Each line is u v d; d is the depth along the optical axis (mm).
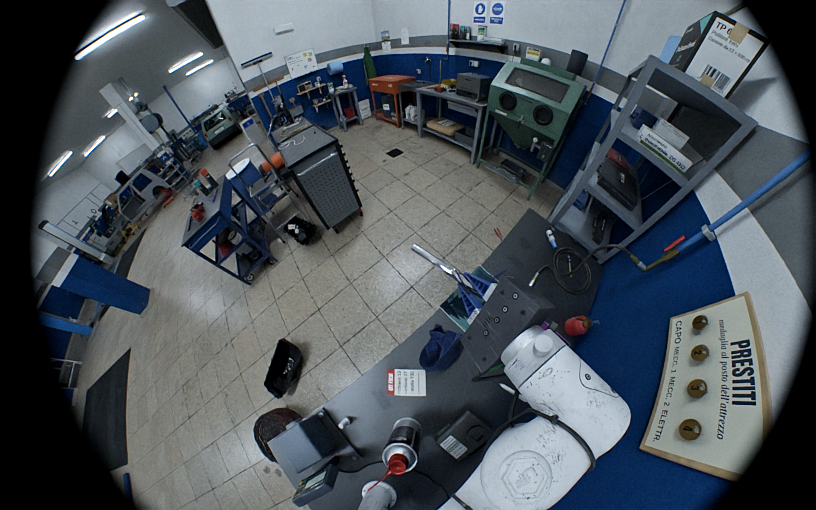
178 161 2875
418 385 532
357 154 2751
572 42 923
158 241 1939
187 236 788
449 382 537
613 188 608
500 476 65
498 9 1107
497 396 494
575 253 786
